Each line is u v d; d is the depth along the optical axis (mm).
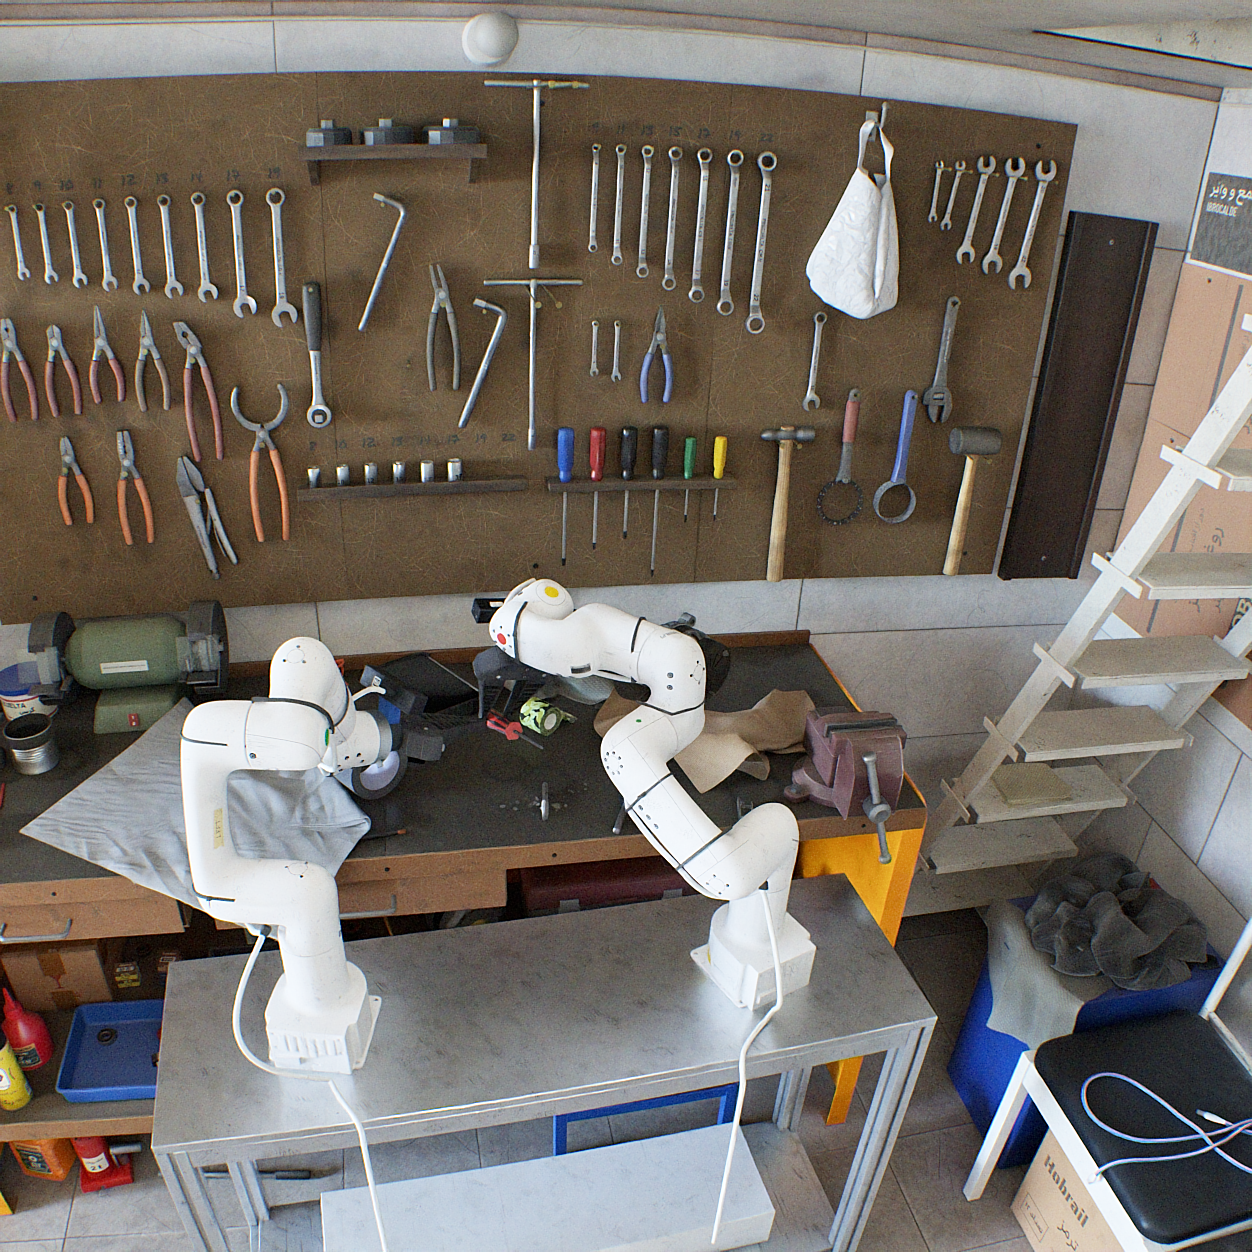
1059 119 1758
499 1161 2111
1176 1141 1604
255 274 1623
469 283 1707
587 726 1934
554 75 1549
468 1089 1324
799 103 1641
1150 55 1437
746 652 2208
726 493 2014
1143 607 2211
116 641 1782
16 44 1385
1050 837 2400
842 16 1439
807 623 2253
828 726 1681
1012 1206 2034
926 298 1873
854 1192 1698
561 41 1552
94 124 1442
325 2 1450
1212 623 1996
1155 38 1388
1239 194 1772
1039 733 1965
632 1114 2233
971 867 2320
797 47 1620
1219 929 2038
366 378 1758
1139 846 2296
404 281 1683
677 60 1600
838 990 1503
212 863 1215
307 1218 1806
